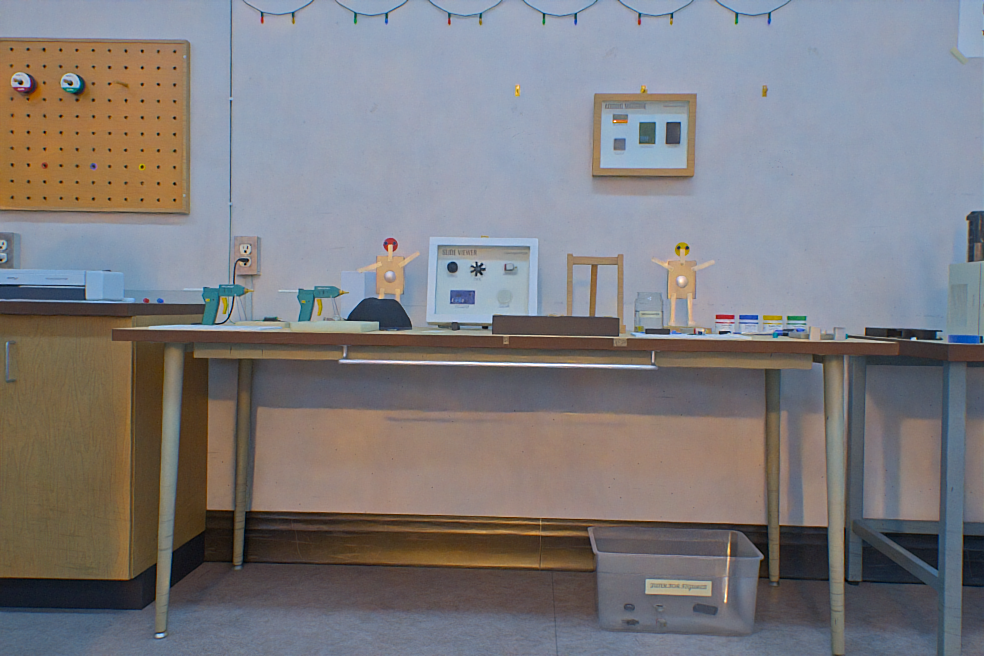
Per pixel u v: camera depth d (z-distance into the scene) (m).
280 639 2.311
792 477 2.910
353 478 2.975
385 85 2.942
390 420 2.965
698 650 2.284
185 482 2.809
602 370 2.930
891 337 2.610
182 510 2.790
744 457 2.916
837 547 2.229
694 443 2.922
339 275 2.962
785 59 2.883
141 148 2.952
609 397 2.931
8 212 3.007
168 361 2.296
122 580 2.520
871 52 2.871
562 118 2.919
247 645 2.269
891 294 2.884
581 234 2.924
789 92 2.885
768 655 2.262
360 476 2.973
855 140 2.879
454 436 2.957
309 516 2.975
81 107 2.958
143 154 2.952
